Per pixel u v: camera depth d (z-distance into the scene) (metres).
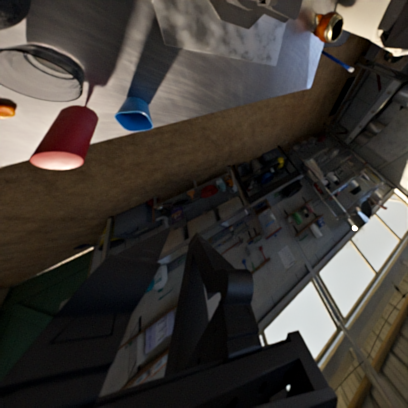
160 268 1.688
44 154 0.218
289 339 0.068
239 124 1.789
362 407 1.336
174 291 1.688
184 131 1.431
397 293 2.061
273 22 0.412
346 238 2.225
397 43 0.103
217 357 0.051
